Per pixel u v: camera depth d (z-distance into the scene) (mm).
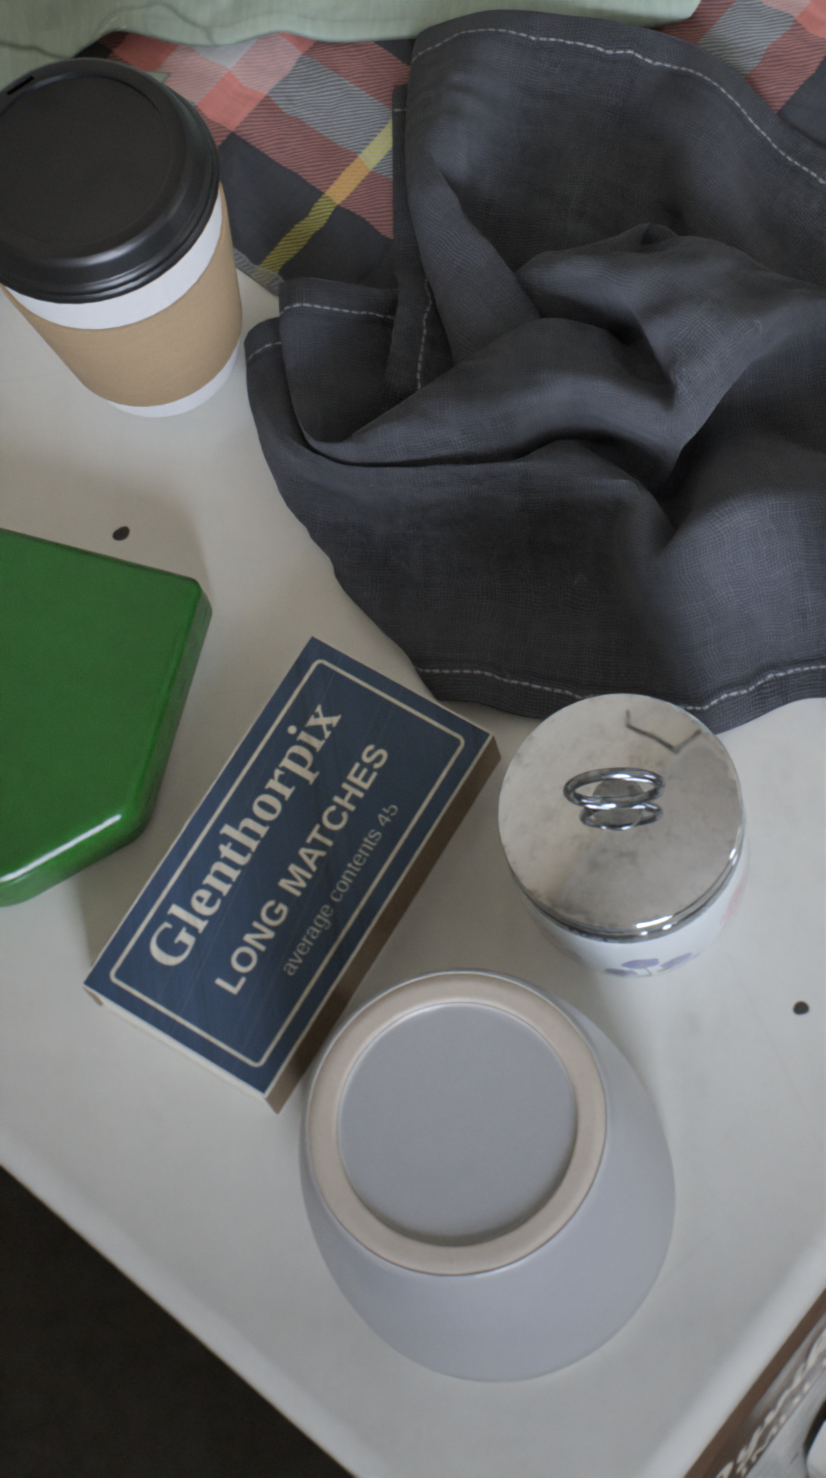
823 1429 904
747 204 864
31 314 802
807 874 790
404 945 793
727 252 839
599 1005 781
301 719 802
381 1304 699
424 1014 700
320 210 890
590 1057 691
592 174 875
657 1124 733
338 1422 744
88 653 815
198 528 851
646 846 724
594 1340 732
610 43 895
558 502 818
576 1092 687
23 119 789
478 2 910
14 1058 791
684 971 782
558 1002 699
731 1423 754
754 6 904
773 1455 882
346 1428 743
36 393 875
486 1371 727
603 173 877
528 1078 692
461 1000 700
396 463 823
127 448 864
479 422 817
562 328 828
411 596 832
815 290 838
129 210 776
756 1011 776
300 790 793
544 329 828
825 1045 770
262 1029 767
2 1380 1718
